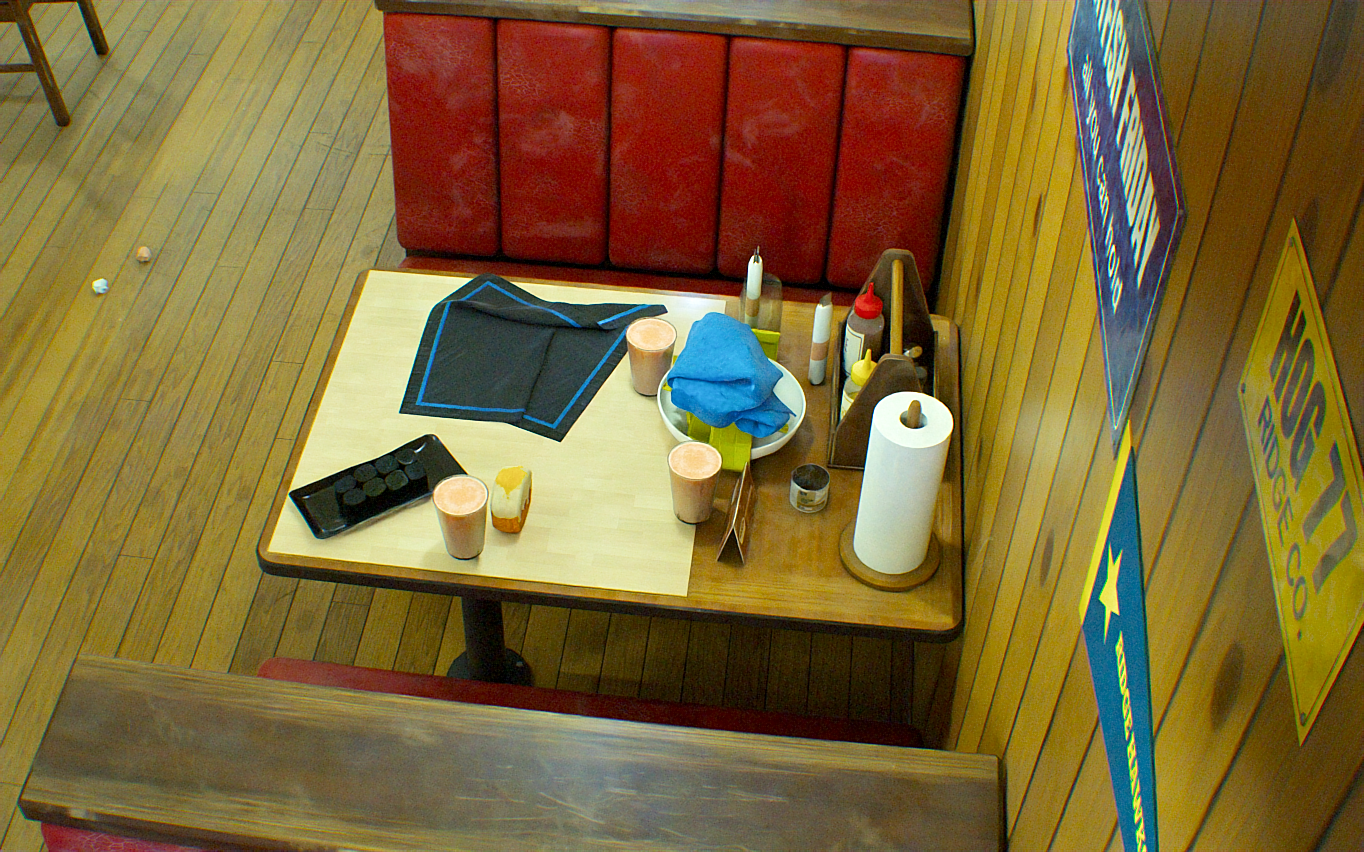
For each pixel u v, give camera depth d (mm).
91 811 1888
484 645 3223
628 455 2774
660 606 2555
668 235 3494
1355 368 896
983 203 2833
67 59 4985
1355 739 832
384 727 1995
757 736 2001
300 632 3430
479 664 3268
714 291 3543
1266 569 1030
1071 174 1937
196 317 4127
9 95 4842
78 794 1904
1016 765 1919
